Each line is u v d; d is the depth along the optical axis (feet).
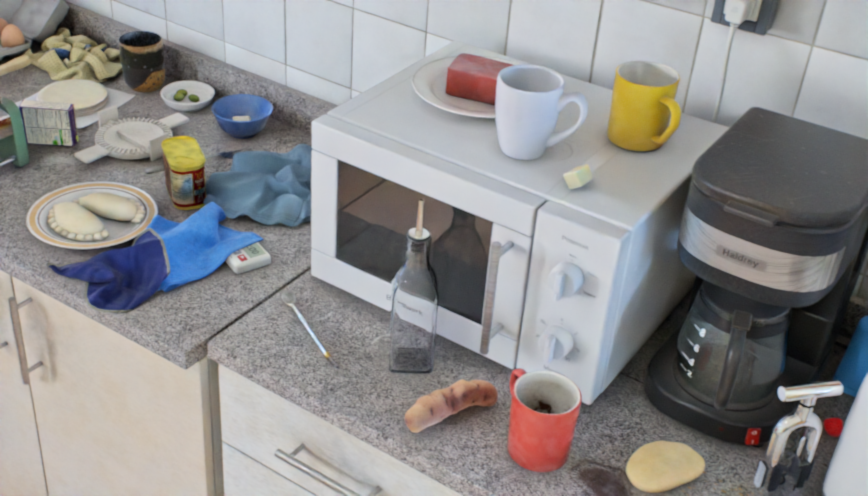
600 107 5.172
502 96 4.568
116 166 6.343
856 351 4.861
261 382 4.887
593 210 4.413
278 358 4.926
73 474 6.357
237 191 6.081
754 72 5.072
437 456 4.479
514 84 4.736
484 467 4.443
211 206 5.851
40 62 7.234
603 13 5.372
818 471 4.543
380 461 4.747
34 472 6.626
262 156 6.333
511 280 4.652
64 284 5.400
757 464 4.552
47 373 6.019
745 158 4.338
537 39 5.645
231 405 5.213
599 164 4.724
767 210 4.062
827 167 4.310
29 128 6.430
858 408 4.134
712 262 4.291
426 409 4.512
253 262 5.550
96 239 5.627
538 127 4.583
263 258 5.576
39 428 6.349
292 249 5.753
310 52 6.580
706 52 5.160
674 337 4.997
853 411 4.173
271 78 6.861
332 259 5.241
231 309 5.307
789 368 4.864
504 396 4.800
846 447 4.207
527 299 4.647
